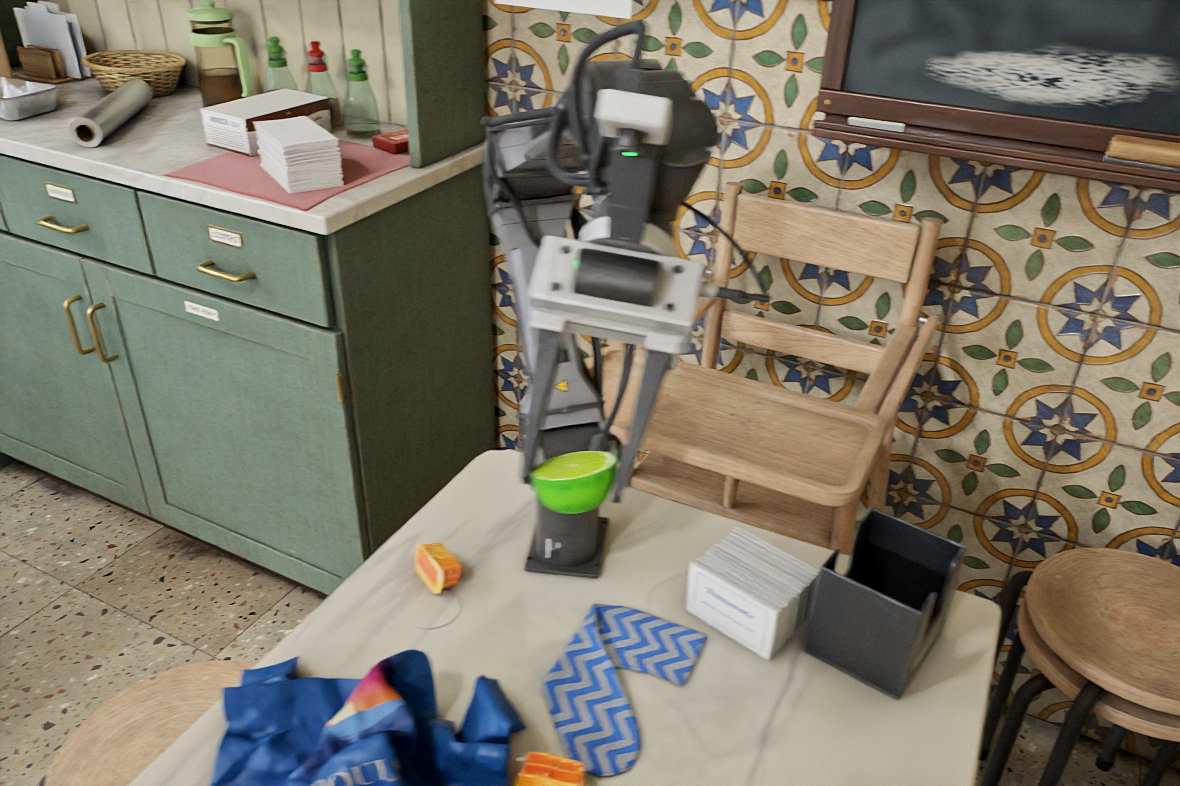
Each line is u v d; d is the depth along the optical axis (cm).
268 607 193.4
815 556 99.1
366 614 90.1
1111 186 129.3
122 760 109.3
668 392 121.0
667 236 59.8
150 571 201.8
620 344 130.8
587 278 57.3
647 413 55.9
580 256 57.6
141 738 112.0
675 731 79.4
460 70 159.3
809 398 118.3
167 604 193.5
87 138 161.8
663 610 91.6
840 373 161.3
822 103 138.9
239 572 202.2
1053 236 135.6
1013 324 143.8
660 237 59.3
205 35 176.2
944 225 142.0
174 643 184.5
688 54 148.7
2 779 157.9
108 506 220.4
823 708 81.9
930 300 148.2
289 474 172.2
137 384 182.4
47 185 165.9
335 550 176.3
